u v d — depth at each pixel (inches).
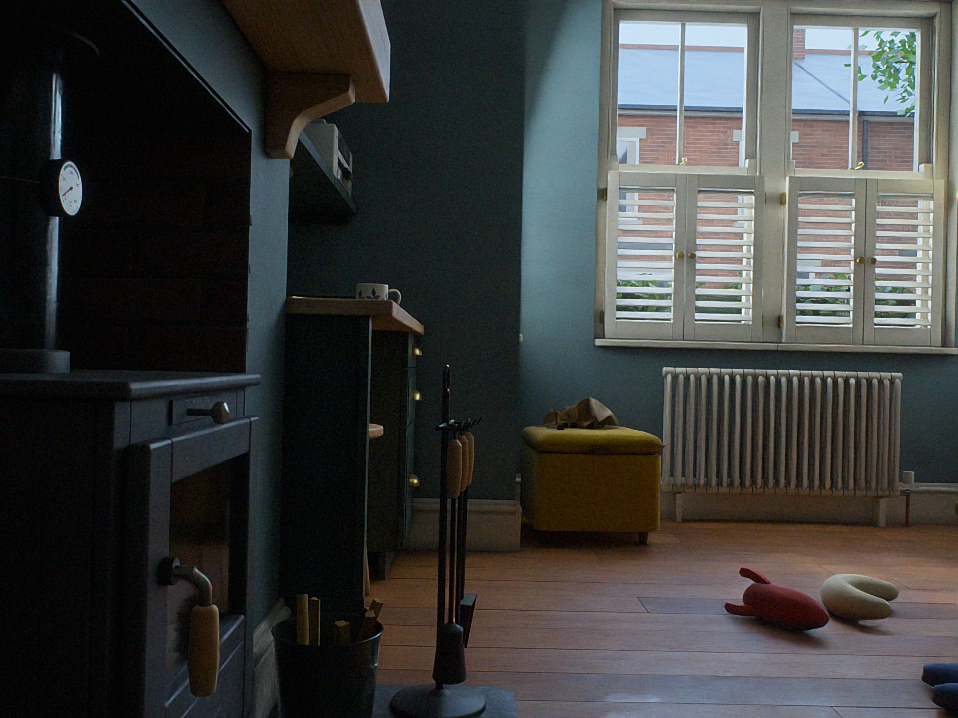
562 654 76.65
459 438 63.15
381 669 71.97
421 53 118.49
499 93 118.57
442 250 118.37
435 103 118.47
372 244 118.27
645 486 122.91
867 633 84.90
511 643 79.25
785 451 147.19
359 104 118.36
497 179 118.51
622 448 122.78
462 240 118.41
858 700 67.60
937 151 150.68
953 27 150.24
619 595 96.68
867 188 148.18
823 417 144.38
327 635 61.07
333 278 118.19
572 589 98.76
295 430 68.35
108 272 55.67
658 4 150.57
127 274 55.68
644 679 71.02
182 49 41.99
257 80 56.79
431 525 117.45
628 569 108.91
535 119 147.02
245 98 53.89
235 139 55.74
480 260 118.42
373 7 54.11
